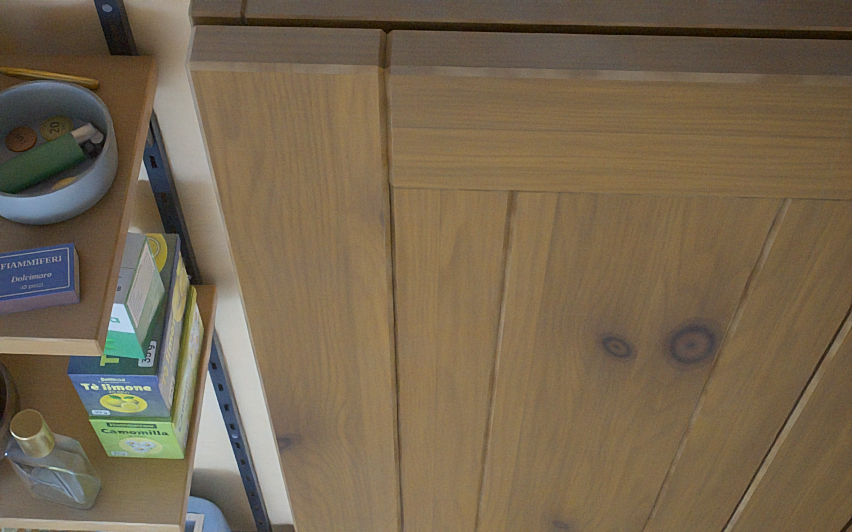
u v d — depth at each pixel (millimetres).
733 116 385
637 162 407
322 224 445
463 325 506
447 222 444
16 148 833
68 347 766
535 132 396
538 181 418
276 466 1536
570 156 406
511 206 437
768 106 380
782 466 604
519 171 414
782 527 671
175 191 1045
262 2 390
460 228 447
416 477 641
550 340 514
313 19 387
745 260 457
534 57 376
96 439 1067
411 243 457
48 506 1034
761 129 390
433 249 460
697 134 393
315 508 679
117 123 854
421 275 475
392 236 456
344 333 512
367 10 387
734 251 452
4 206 786
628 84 375
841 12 384
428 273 474
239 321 1233
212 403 1393
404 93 383
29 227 807
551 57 376
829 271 460
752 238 444
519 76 374
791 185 414
